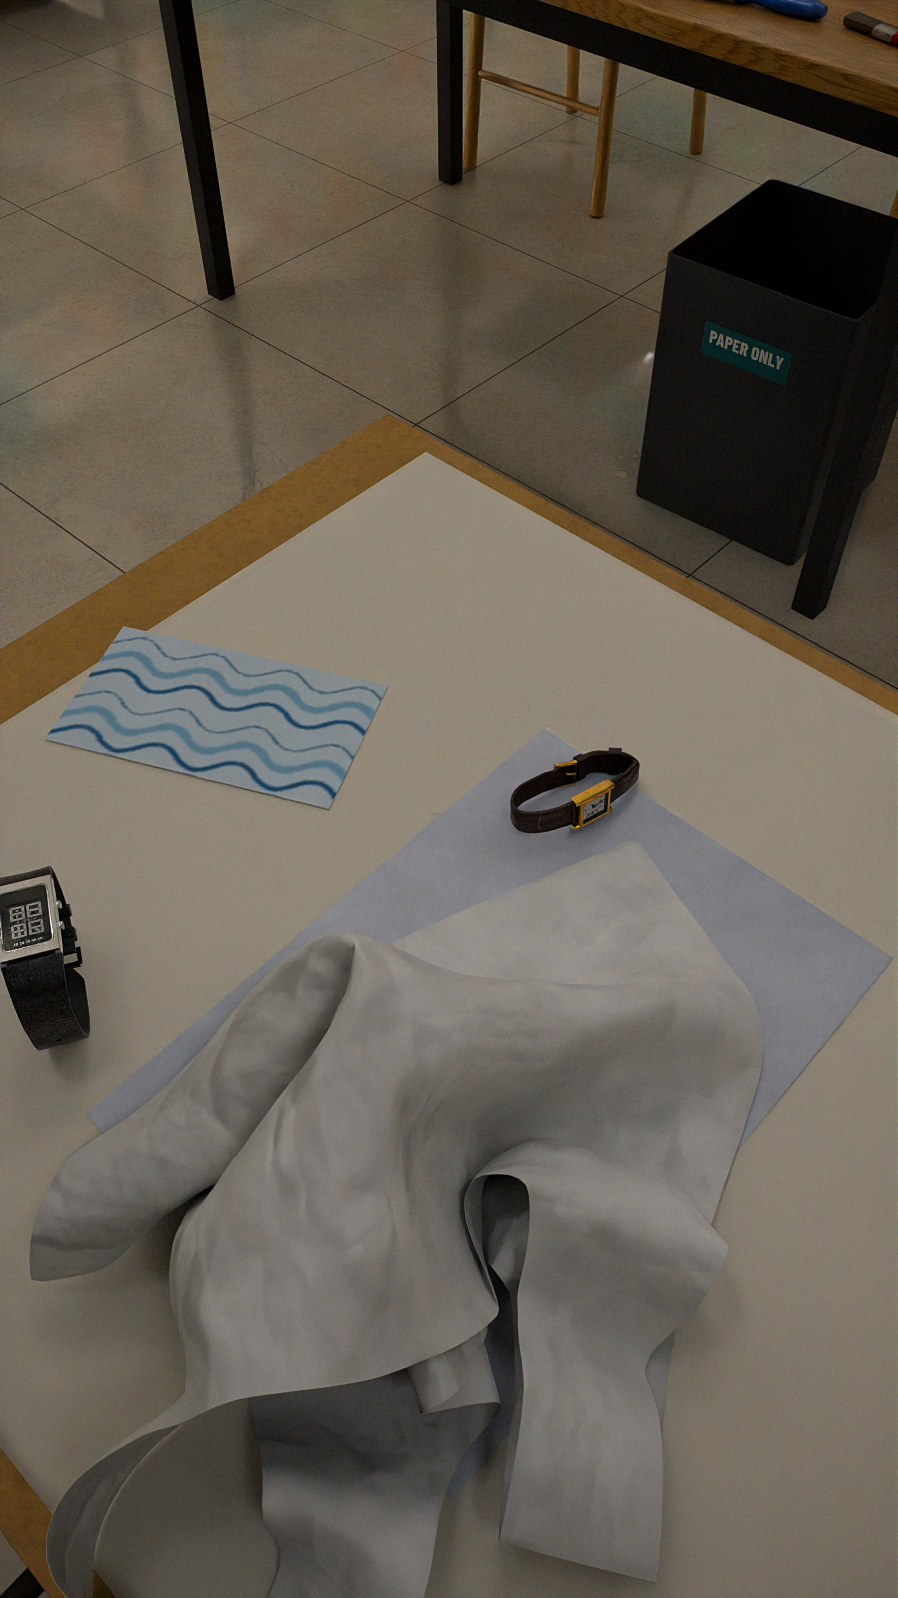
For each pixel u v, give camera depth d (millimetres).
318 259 2561
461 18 2532
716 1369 452
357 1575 389
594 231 2638
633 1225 435
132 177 2796
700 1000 508
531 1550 395
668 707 662
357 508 769
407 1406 441
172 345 2353
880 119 1377
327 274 2523
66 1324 461
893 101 1308
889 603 1894
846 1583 410
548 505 772
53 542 1985
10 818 614
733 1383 449
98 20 3392
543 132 2946
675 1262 434
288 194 2744
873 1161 502
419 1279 396
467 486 783
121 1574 411
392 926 572
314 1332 369
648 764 636
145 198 2732
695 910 578
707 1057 509
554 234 2630
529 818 592
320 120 2987
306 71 3173
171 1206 443
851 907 580
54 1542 375
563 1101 494
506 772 632
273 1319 368
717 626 702
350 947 435
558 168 2826
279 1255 377
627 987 493
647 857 594
